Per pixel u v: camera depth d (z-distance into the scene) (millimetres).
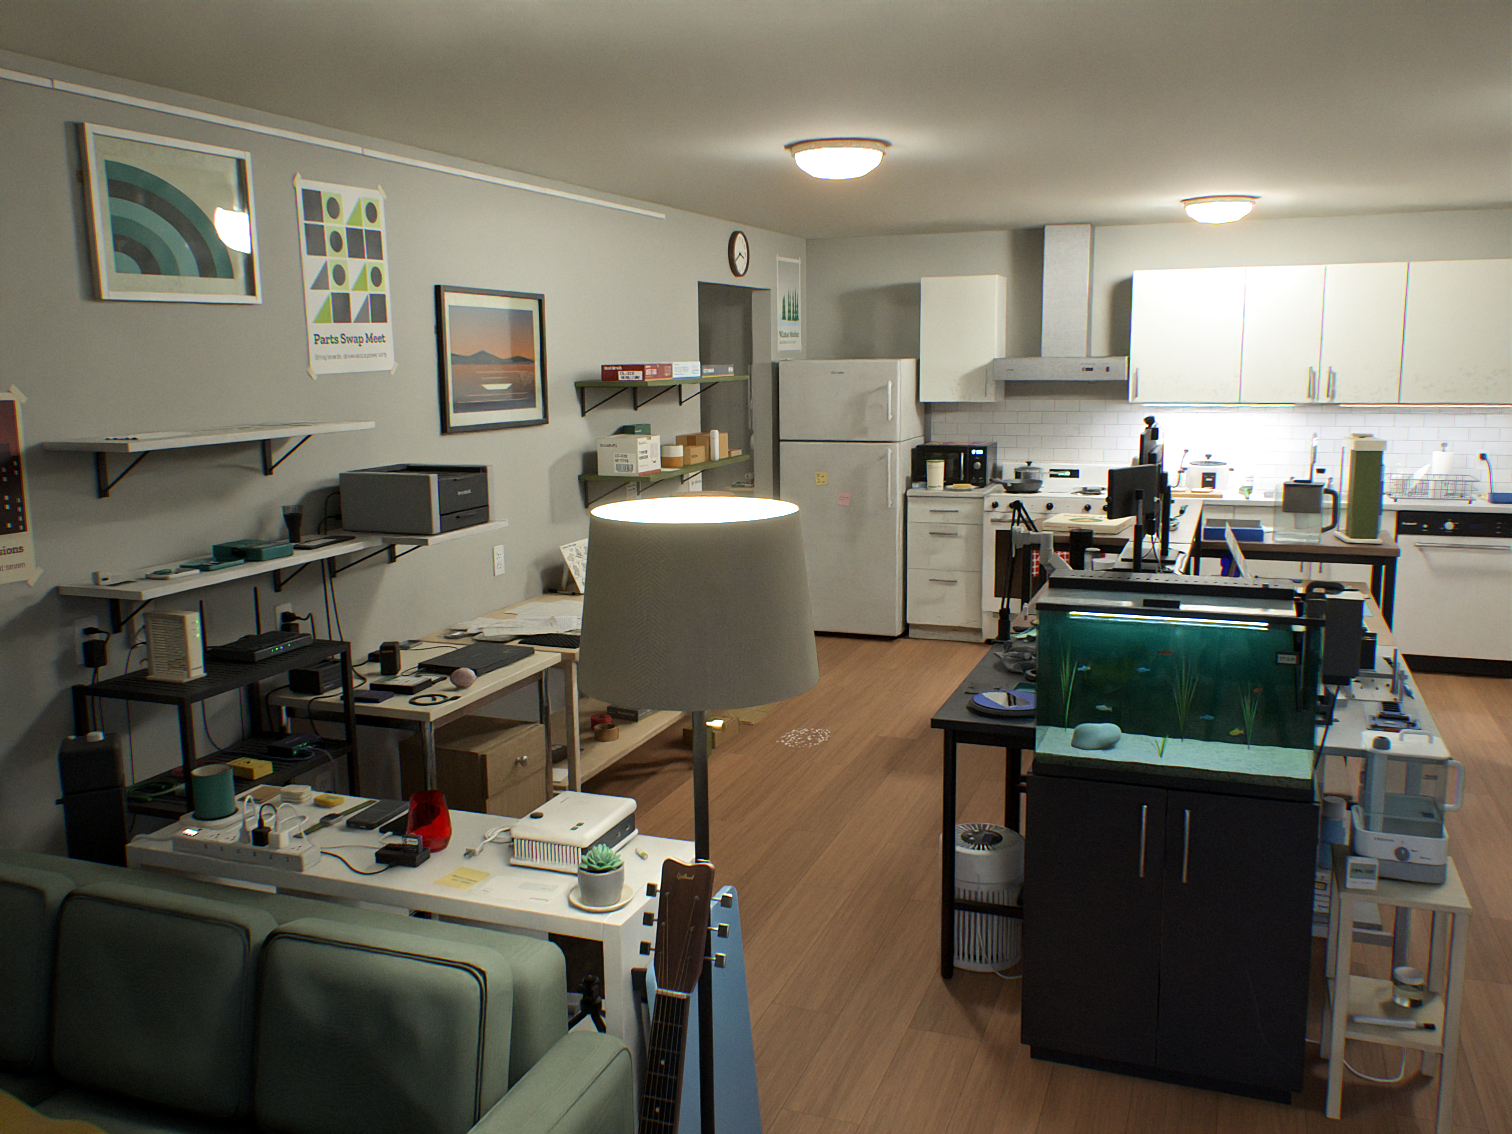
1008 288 7818
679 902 1771
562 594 5279
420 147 4374
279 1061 2117
